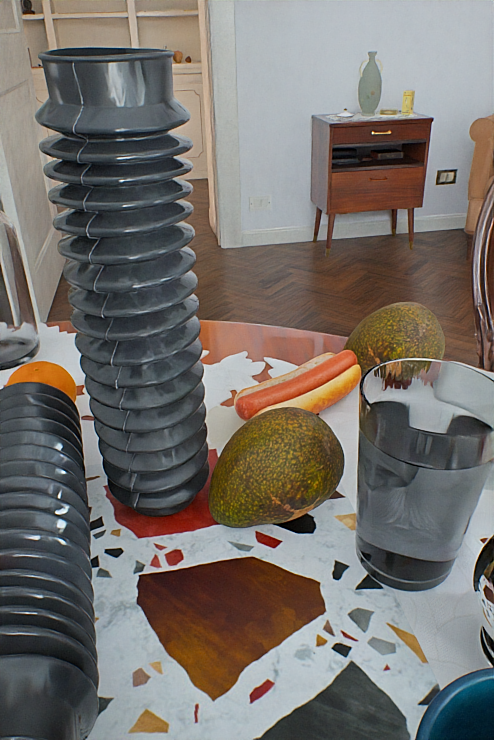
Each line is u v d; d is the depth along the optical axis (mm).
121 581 378
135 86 289
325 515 424
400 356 528
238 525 399
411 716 301
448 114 3240
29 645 258
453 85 3172
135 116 291
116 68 282
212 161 3321
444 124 3261
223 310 2629
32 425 403
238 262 3147
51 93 298
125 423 374
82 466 413
